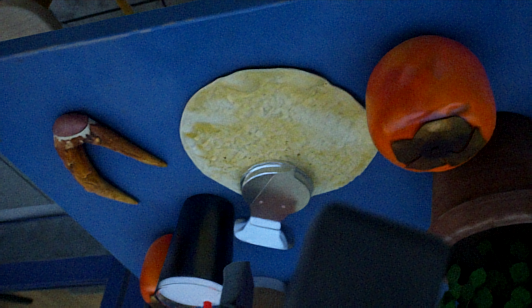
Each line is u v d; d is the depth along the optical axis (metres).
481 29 0.314
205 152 0.433
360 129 0.394
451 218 0.323
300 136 0.406
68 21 1.254
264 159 0.435
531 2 0.296
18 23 0.708
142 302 1.583
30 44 0.365
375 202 0.480
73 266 1.837
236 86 0.362
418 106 0.274
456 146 0.286
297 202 0.455
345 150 0.418
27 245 1.982
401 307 0.079
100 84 0.379
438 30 0.317
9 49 0.369
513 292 0.261
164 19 0.335
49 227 2.008
